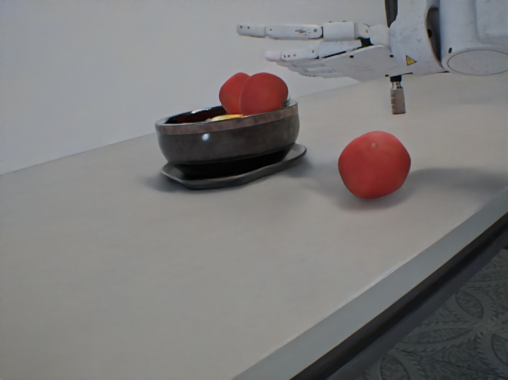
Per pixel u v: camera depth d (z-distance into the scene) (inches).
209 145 24.84
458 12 19.24
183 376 10.70
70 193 28.59
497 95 42.50
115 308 14.19
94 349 12.17
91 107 42.85
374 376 57.03
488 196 18.63
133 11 44.53
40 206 26.71
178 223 20.74
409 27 20.85
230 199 22.99
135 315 13.65
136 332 12.76
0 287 16.63
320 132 35.70
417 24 20.60
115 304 14.43
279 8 56.09
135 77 45.35
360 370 14.31
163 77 47.25
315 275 14.54
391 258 14.85
